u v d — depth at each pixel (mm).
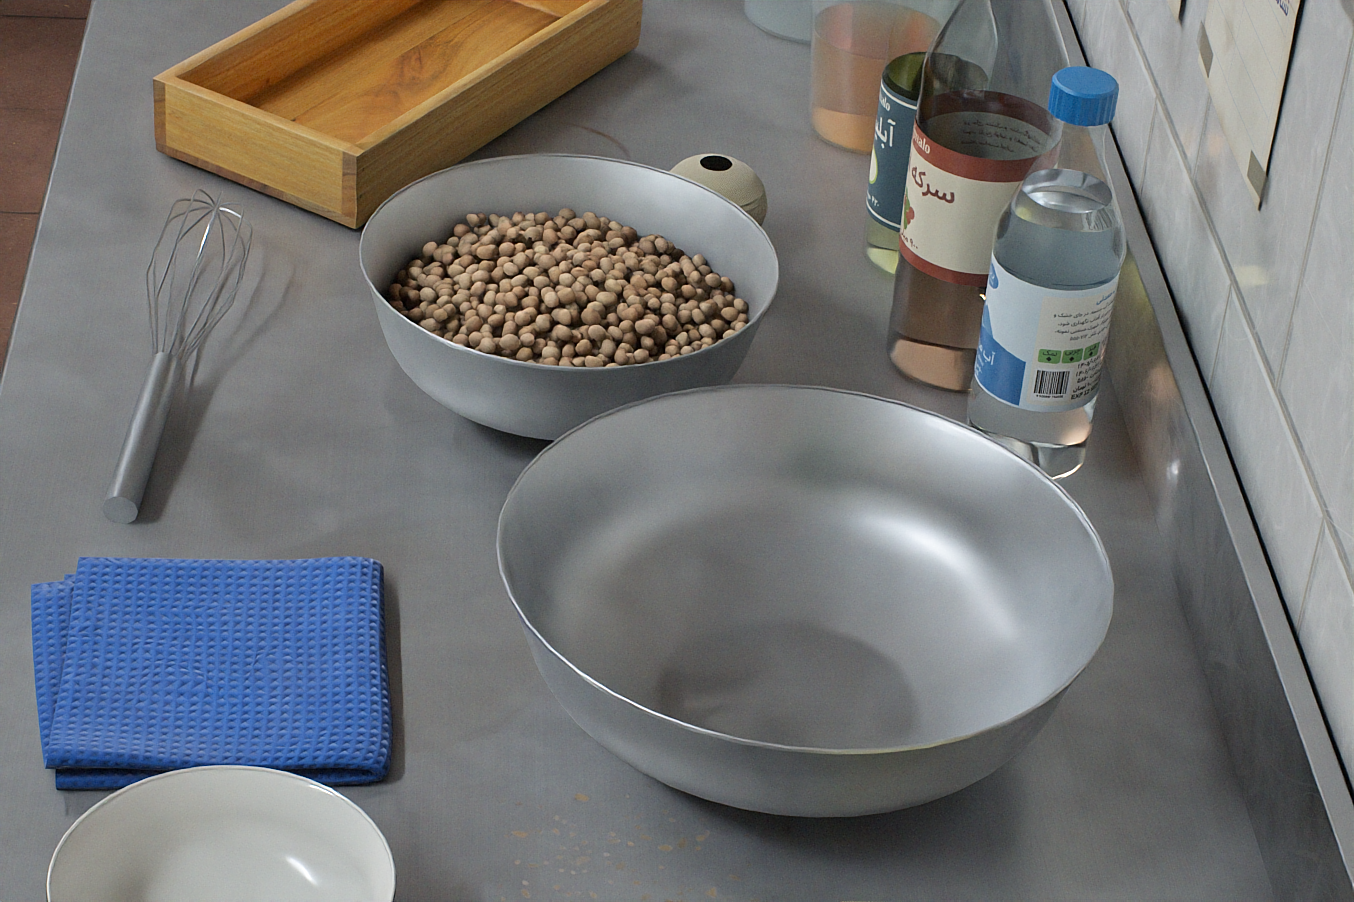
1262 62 1443
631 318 1557
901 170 1706
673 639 1440
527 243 1637
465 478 1548
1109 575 1365
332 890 1263
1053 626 1405
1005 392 1549
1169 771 1395
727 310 1601
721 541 1478
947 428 1463
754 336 1684
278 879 1272
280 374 1616
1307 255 1367
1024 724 1294
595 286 1588
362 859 1253
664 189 1659
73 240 1715
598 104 1900
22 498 1504
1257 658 1364
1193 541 1483
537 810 1339
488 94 1816
